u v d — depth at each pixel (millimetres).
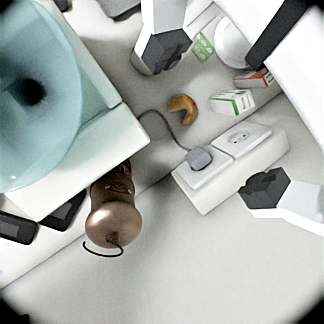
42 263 467
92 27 335
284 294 168
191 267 252
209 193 298
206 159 317
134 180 460
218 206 313
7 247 427
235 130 364
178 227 324
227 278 215
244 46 345
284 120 393
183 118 442
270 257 206
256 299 179
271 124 409
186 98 408
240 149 308
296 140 328
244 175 305
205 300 207
